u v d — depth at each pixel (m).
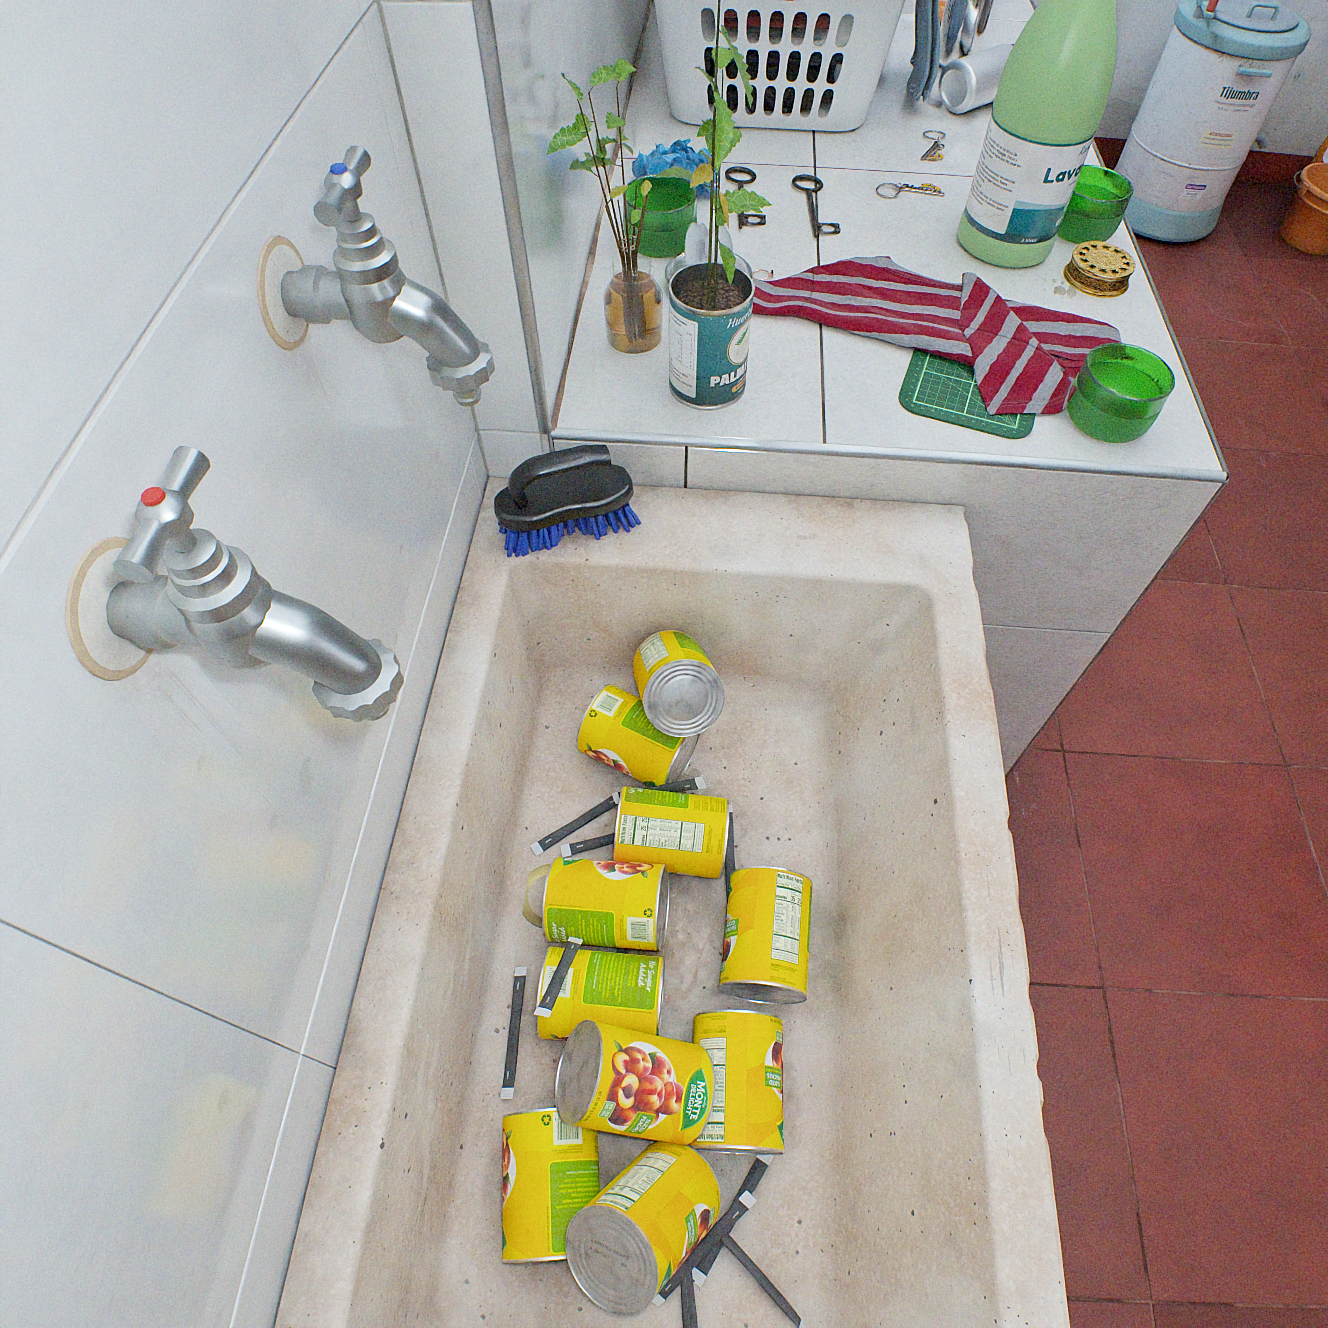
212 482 0.393
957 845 0.665
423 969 0.618
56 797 0.306
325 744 0.534
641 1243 0.574
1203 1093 1.344
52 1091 0.309
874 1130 0.658
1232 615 1.858
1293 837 1.579
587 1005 0.704
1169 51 2.324
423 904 0.636
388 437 0.603
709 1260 0.661
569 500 0.793
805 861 0.846
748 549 0.820
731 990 0.749
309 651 0.330
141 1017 0.362
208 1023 0.416
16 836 0.287
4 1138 0.285
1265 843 1.573
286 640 0.325
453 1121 0.684
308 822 0.517
